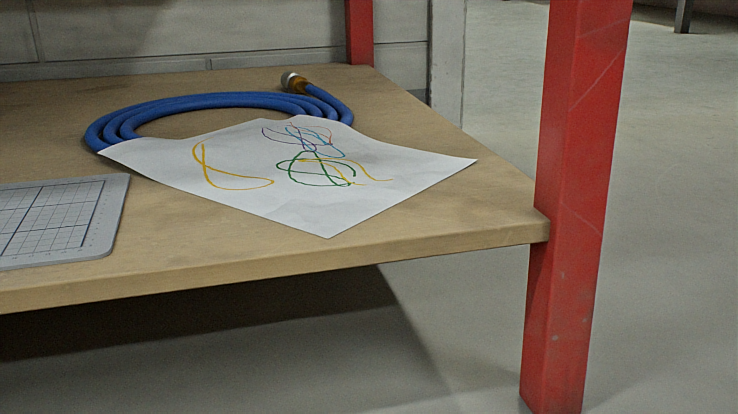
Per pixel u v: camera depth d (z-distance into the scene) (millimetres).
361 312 717
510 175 582
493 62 2111
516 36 2636
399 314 712
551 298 505
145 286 430
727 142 1264
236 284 781
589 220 486
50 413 575
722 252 835
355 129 733
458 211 508
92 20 1032
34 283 414
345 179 579
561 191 472
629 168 1137
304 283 780
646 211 961
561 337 521
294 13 1102
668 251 840
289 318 709
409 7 1145
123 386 607
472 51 2320
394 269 809
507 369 618
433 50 1170
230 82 989
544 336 521
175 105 807
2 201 539
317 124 698
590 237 492
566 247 490
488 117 1476
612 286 760
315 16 1112
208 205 530
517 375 610
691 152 1212
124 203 538
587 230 489
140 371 627
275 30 1104
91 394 597
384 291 759
